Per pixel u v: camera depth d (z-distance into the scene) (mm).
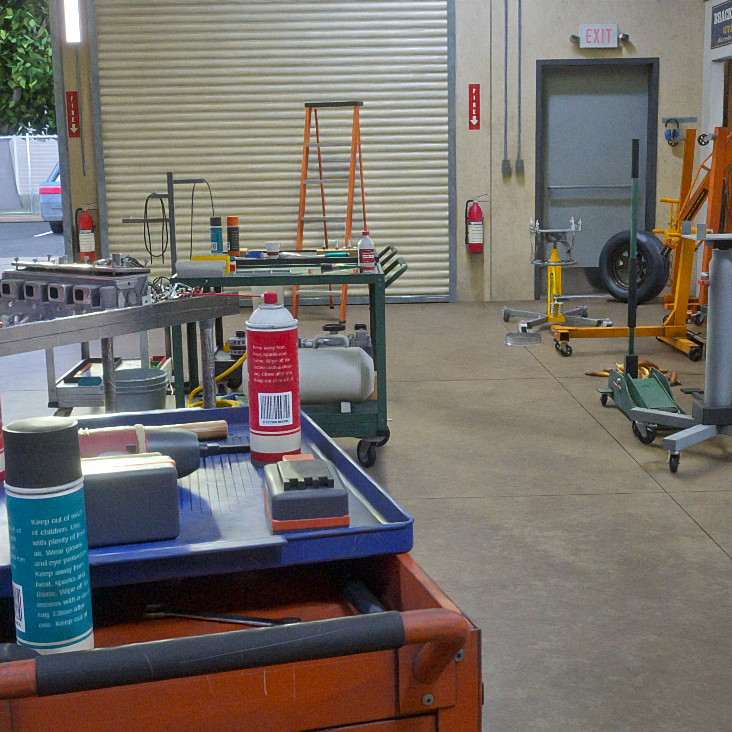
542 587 3640
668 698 2890
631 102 10470
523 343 8167
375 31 10122
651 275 9992
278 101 10211
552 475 4890
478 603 3522
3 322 3173
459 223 10491
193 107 10197
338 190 10356
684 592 3576
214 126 10230
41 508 974
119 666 793
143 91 10162
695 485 4704
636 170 6020
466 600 3547
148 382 5281
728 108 10128
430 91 10228
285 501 1151
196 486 1403
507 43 10222
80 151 10299
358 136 9699
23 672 779
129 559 1069
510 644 3225
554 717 2805
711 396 5059
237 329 9185
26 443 965
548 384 6788
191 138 10250
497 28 10197
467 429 5729
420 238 10452
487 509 4444
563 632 3298
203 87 10174
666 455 5171
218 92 10181
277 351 1449
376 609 1108
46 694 785
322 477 1178
